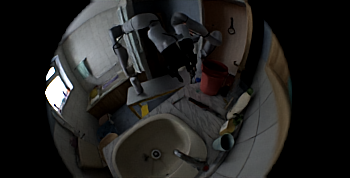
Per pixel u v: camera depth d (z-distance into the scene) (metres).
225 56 1.788
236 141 0.219
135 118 1.414
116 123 1.371
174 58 0.284
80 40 0.466
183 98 0.503
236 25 0.797
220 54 1.889
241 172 0.063
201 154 0.269
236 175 0.070
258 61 0.274
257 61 0.300
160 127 0.489
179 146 0.429
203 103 0.456
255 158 0.055
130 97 0.846
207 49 0.558
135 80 0.732
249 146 0.113
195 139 0.321
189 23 0.278
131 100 0.812
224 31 1.241
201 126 0.367
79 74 0.900
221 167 0.168
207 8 0.959
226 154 0.211
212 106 0.432
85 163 0.233
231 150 0.205
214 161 0.232
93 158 0.419
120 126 1.320
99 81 1.465
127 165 0.318
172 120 0.409
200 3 0.518
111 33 0.264
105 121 1.220
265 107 0.117
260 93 0.188
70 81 0.603
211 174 0.173
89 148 0.471
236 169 0.091
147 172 0.328
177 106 0.469
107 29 0.863
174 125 0.437
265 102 0.125
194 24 0.284
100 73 1.388
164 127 0.493
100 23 0.606
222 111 0.397
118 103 1.576
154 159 0.394
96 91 1.189
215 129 0.340
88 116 0.995
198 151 0.281
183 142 0.424
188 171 0.228
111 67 1.491
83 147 0.372
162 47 0.241
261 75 0.207
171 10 0.991
